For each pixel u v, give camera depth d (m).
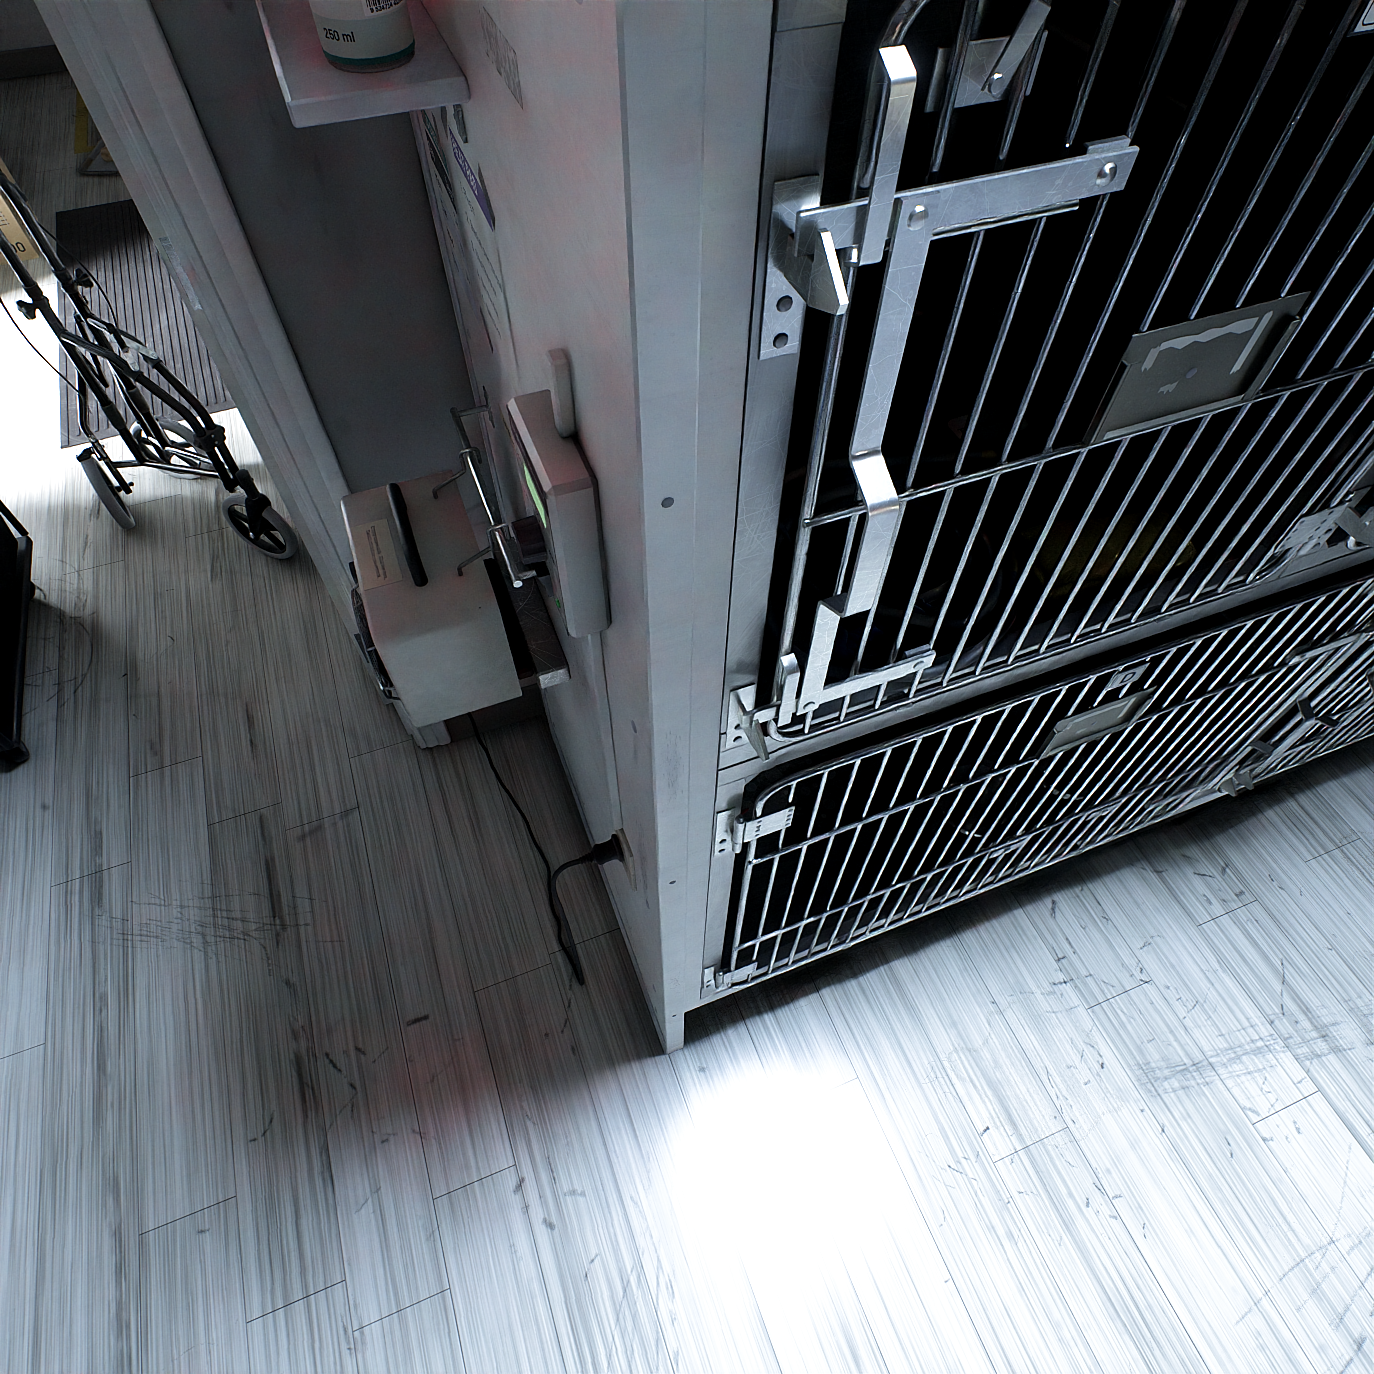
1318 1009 1.637
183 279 1.172
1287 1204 1.452
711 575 0.565
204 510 2.395
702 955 1.217
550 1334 1.344
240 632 2.146
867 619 0.658
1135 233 0.458
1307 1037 1.607
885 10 1.011
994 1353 1.335
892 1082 1.558
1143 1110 1.534
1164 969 1.679
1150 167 0.913
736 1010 1.629
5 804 1.868
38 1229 1.420
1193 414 0.591
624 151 0.332
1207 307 0.899
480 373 1.101
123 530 2.348
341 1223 1.427
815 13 0.328
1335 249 0.766
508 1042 1.593
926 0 0.324
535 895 1.757
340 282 1.123
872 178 0.359
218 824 1.844
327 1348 1.333
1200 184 0.866
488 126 0.569
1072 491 0.992
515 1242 1.414
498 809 1.869
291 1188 1.456
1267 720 1.319
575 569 0.627
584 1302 1.368
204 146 0.945
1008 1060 1.581
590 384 0.509
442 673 1.057
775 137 0.360
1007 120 0.378
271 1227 1.423
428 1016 1.619
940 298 1.221
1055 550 0.890
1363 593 1.045
